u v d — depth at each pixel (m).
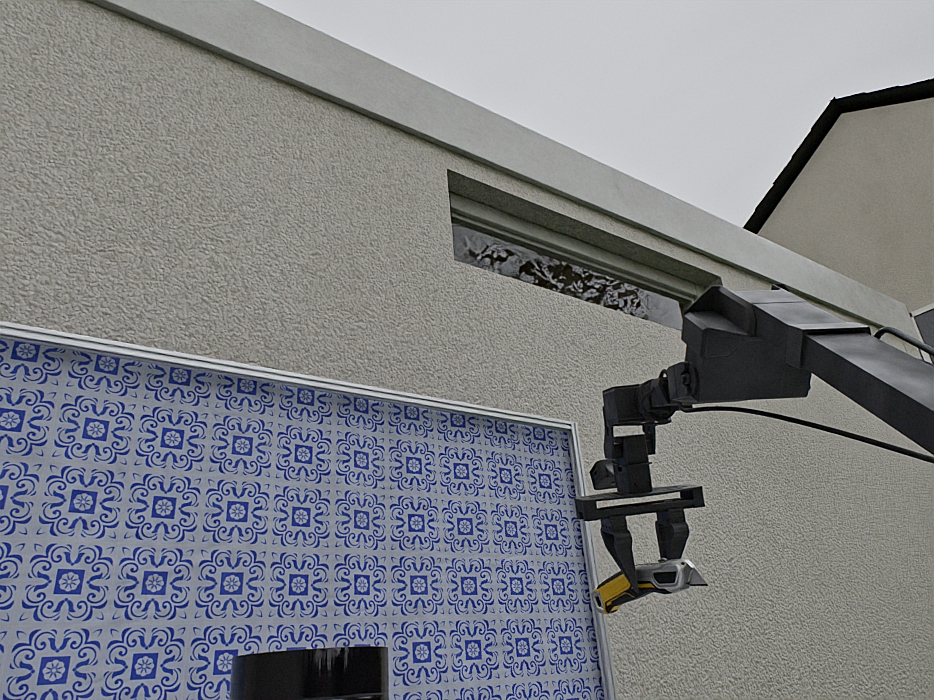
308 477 1.202
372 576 1.194
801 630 1.938
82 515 0.980
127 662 0.940
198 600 1.022
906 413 0.338
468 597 1.277
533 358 1.766
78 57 1.369
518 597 1.334
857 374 0.374
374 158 1.731
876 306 3.197
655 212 2.382
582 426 1.767
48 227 1.200
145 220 1.309
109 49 1.418
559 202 2.115
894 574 2.352
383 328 1.529
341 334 1.458
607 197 2.244
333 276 1.508
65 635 0.912
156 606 0.989
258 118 1.569
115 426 1.056
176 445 1.095
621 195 2.299
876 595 2.234
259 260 1.417
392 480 1.291
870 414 2.750
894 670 2.119
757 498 2.076
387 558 1.224
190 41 1.539
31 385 1.013
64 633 0.912
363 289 1.541
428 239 1.724
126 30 1.461
